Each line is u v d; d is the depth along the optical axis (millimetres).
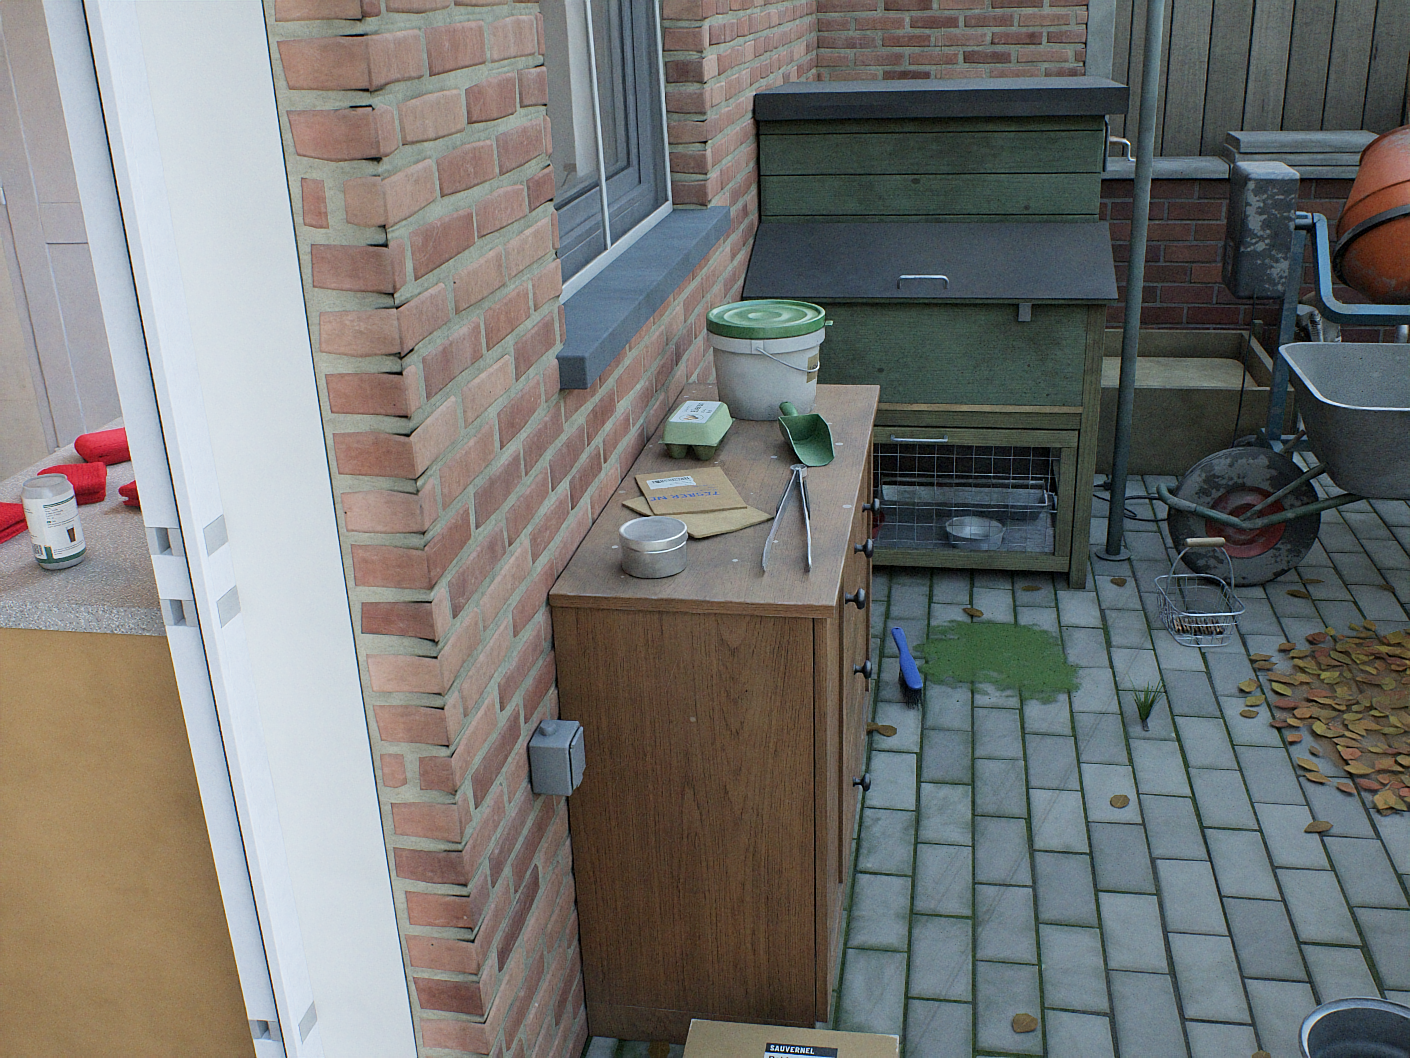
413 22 1393
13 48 3883
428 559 1475
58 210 4040
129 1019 1957
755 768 1977
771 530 2038
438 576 1506
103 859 1847
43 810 1832
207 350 1422
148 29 1303
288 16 1278
